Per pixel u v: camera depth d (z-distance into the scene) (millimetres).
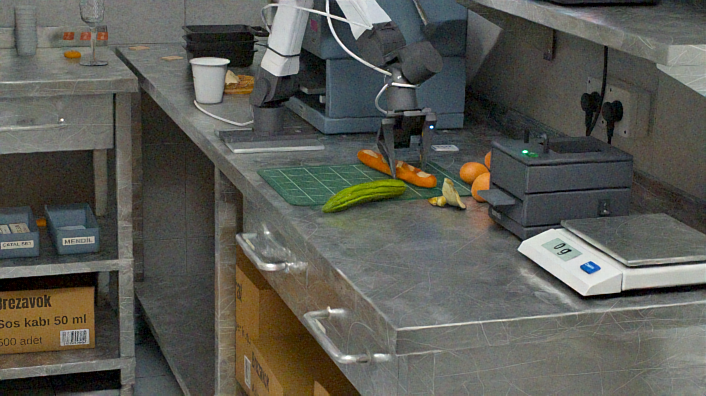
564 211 2318
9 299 3833
